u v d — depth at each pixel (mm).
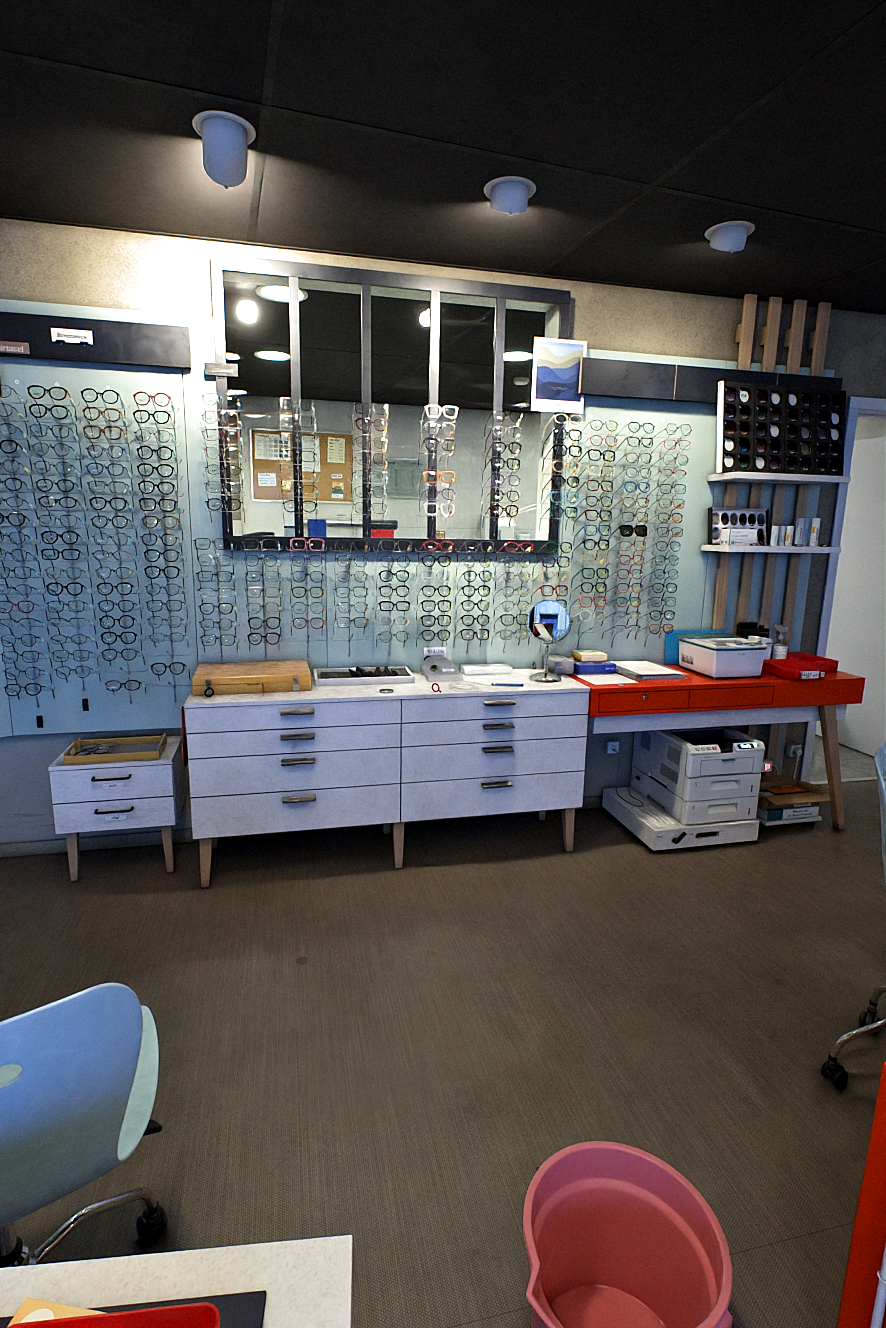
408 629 3021
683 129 1827
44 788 2841
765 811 3230
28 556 2617
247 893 2602
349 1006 1997
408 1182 1463
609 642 3262
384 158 1997
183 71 1630
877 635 4278
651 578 3247
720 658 2993
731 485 3224
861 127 1804
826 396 3191
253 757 2544
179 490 2694
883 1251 1002
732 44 1507
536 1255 1037
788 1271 1299
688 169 2027
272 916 2451
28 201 2304
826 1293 1263
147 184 2175
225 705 2480
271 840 3045
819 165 1993
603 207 2274
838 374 3312
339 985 2088
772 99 1695
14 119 1836
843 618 4534
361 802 2679
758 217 2326
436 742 2702
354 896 2594
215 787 2533
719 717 3019
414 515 6156
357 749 2641
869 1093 1718
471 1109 1650
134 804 2620
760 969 2201
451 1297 1245
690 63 1571
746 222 2359
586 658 3096
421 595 2956
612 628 3251
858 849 3059
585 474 3068
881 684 4260
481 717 2725
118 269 2538
